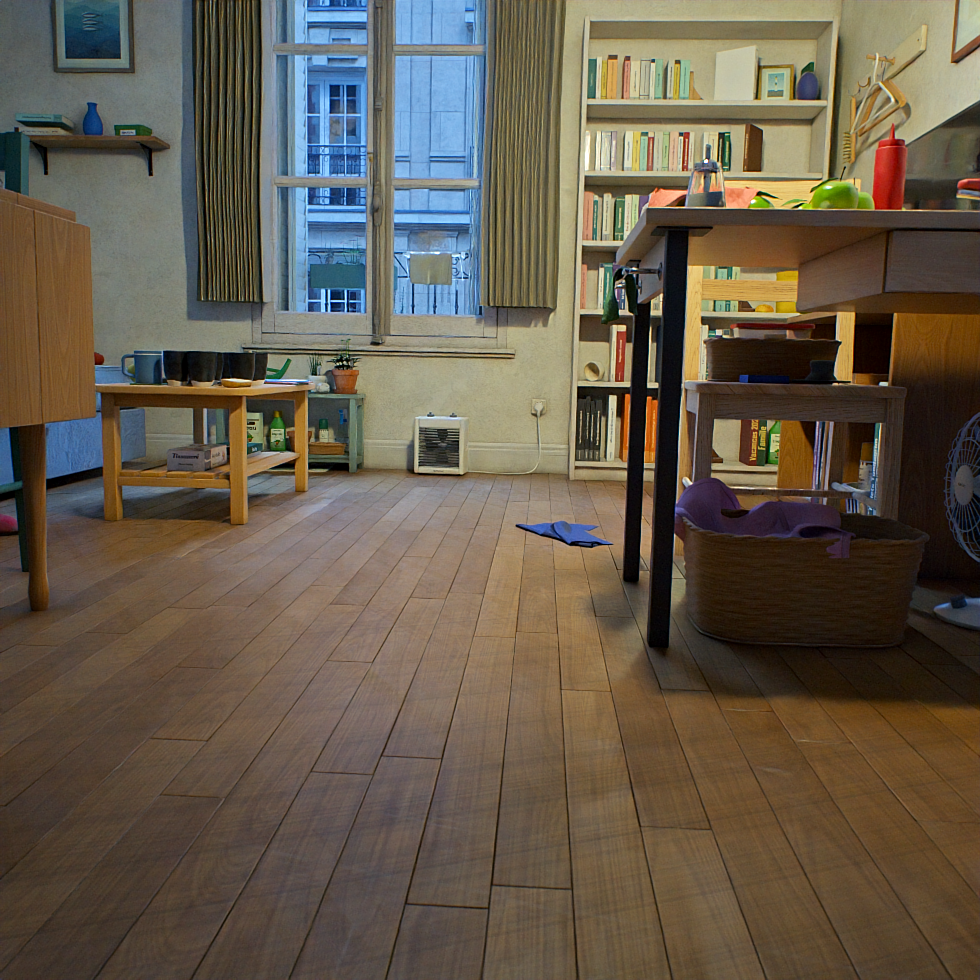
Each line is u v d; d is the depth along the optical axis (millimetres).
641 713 1334
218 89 4033
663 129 4047
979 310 1905
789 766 1167
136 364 2787
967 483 1821
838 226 1507
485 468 4295
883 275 1541
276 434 4262
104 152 4225
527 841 968
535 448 4273
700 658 1593
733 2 3990
